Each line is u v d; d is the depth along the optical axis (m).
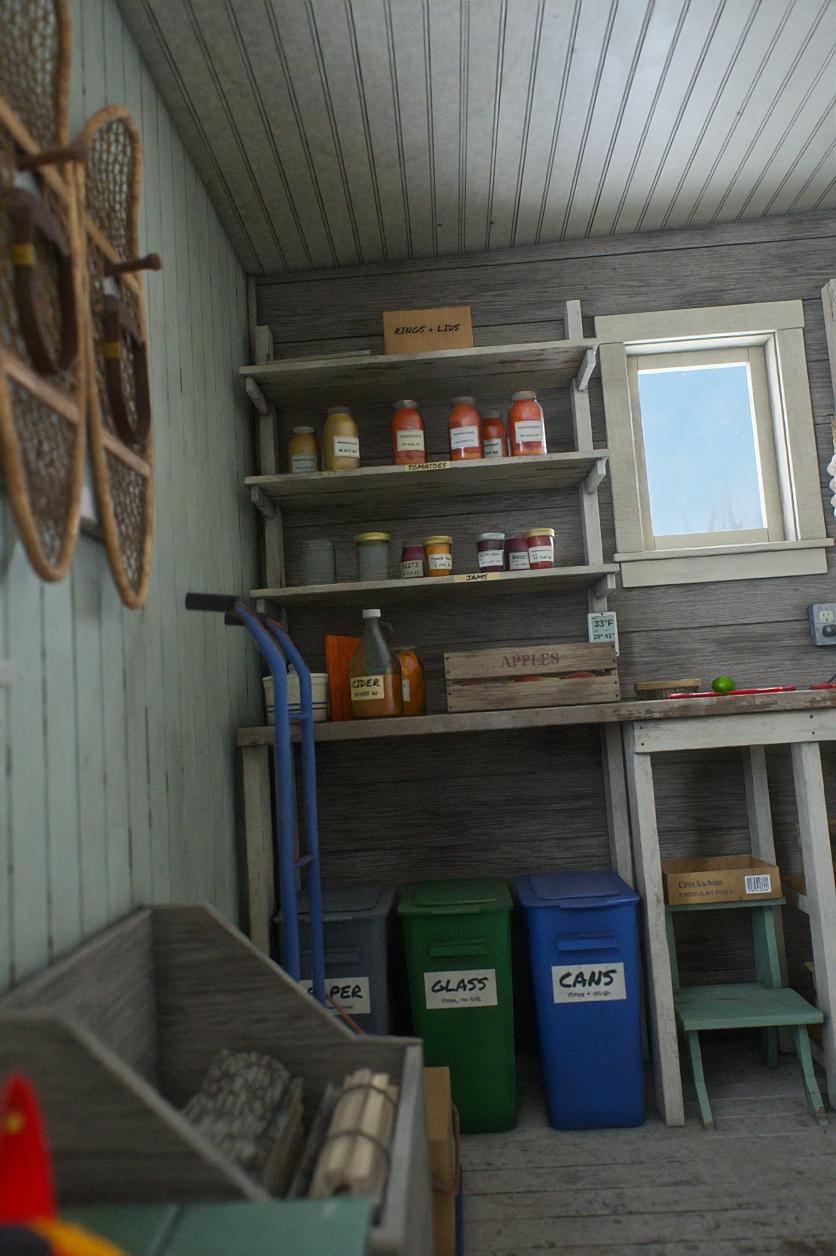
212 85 1.746
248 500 2.307
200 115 1.826
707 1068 2.081
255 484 2.136
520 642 2.362
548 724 1.852
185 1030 1.305
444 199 2.211
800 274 2.429
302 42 1.659
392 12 1.610
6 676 0.866
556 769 2.325
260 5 1.565
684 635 2.345
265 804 1.941
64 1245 0.467
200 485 1.849
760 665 2.328
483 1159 1.727
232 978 1.309
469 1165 1.708
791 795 2.292
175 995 1.310
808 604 2.338
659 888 1.853
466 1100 1.837
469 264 2.474
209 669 1.819
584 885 1.972
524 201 2.255
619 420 2.391
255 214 2.194
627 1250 1.410
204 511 1.866
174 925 1.320
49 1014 0.838
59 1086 0.830
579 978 1.836
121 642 1.344
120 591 1.227
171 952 1.317
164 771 1.496
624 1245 1.424
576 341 2.128
